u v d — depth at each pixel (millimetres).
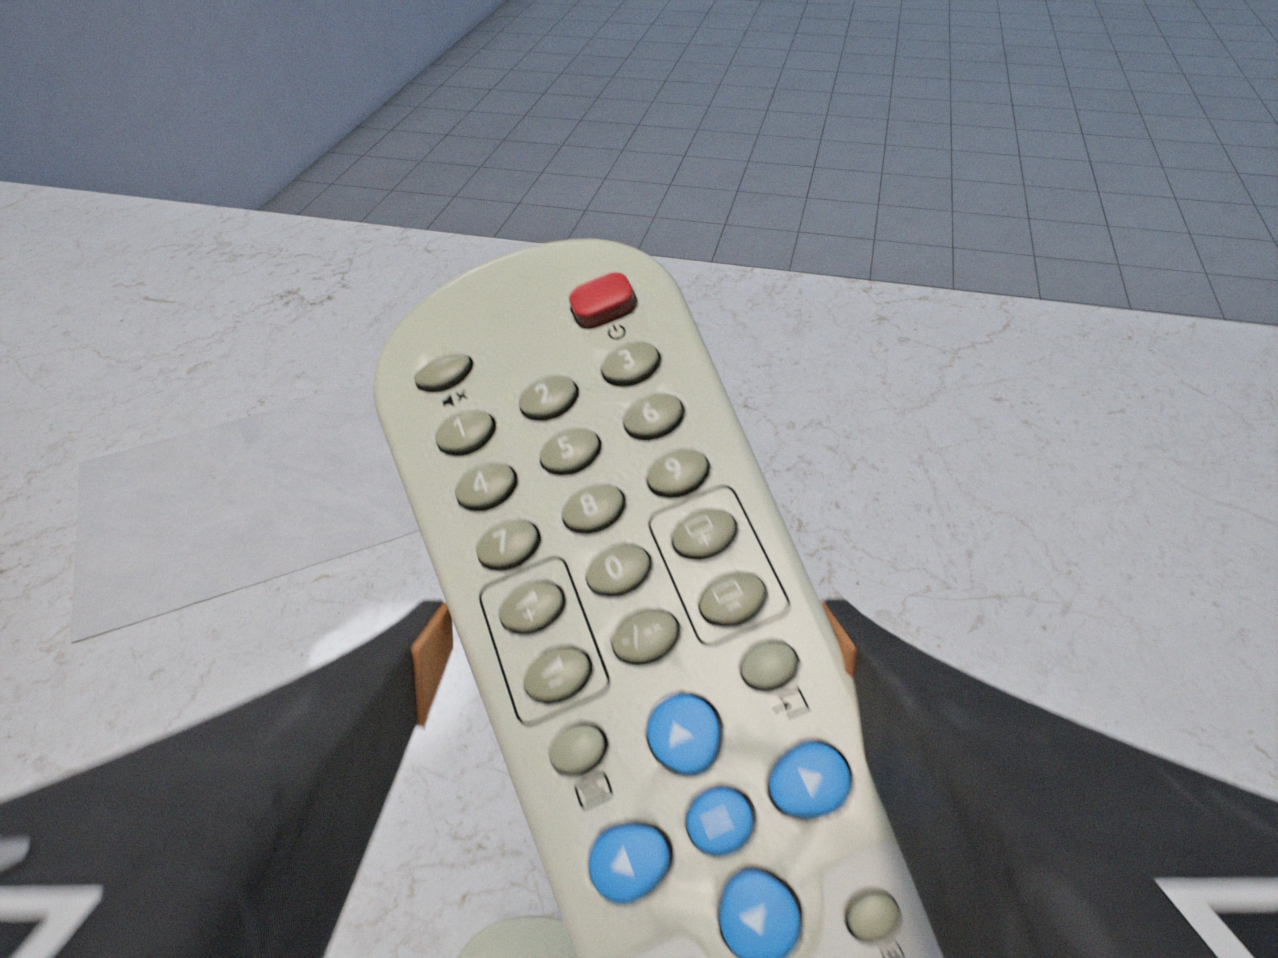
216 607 448
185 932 58
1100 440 525
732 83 3058
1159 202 2355
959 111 2834
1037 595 441
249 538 481
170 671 420
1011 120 2772
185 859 65
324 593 453
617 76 3133
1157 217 2296
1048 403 551
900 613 435
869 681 104
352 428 548
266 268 694
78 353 614
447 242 718
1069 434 529
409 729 109
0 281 688
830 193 2438
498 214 2393
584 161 2625
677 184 2500
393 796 372
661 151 2664
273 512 496
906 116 2814
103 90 1894
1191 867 63
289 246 719
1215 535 468
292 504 500
